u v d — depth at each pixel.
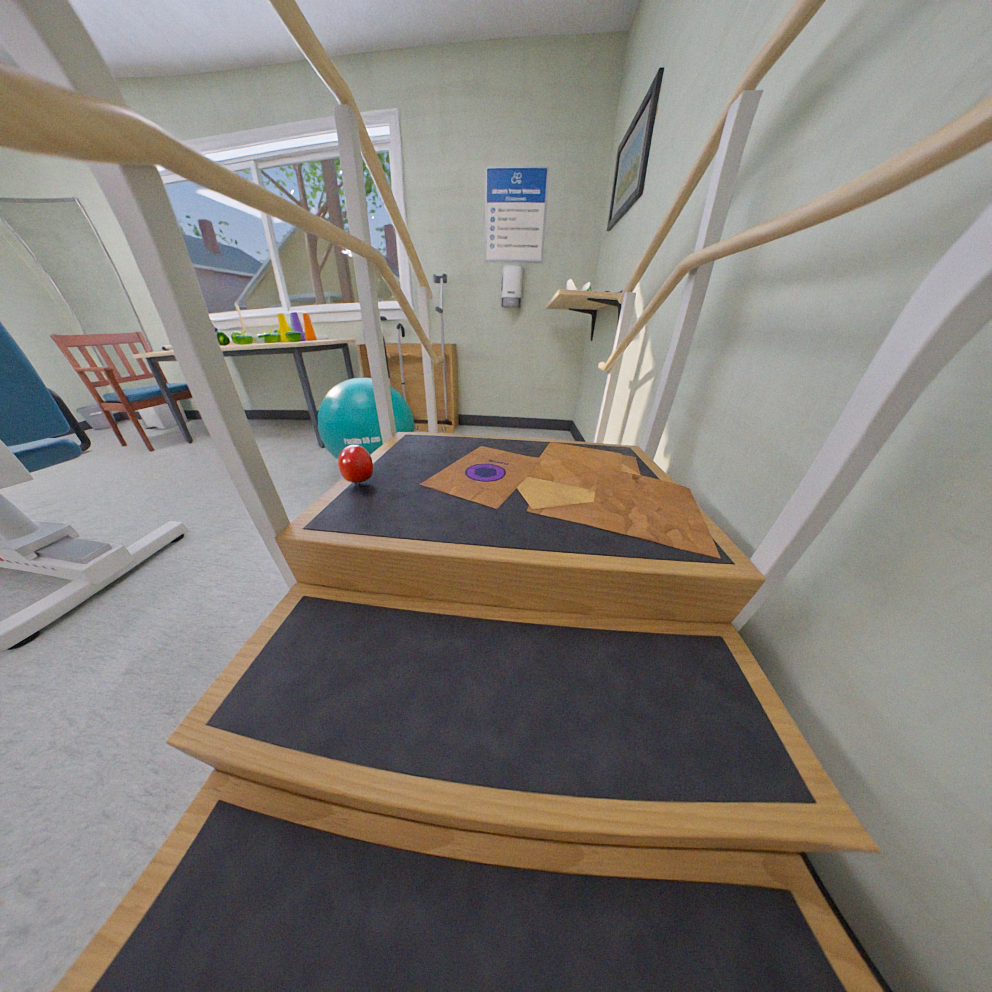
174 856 0.274
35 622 0.687
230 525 1.216
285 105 1.490
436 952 0.232
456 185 1.677
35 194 1.850
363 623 0.451
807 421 0.432
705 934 0.238
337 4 1.153
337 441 1.410
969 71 0.274
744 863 0.277
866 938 0.290
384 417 0.892
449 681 0.377
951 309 0.207
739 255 0.578
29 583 0.861
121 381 2.030
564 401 2.387
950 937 0.247
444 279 1.875
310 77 1.415
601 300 1.315
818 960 0.229
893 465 0.306
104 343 1.905
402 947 0.233
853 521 0.353
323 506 0.549
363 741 0.311
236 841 0.289
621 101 1.311
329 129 1.540
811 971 0.225
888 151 0.313
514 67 1.329
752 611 0.449
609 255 1.572
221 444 0.382
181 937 0.233
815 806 0.247
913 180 0.222
